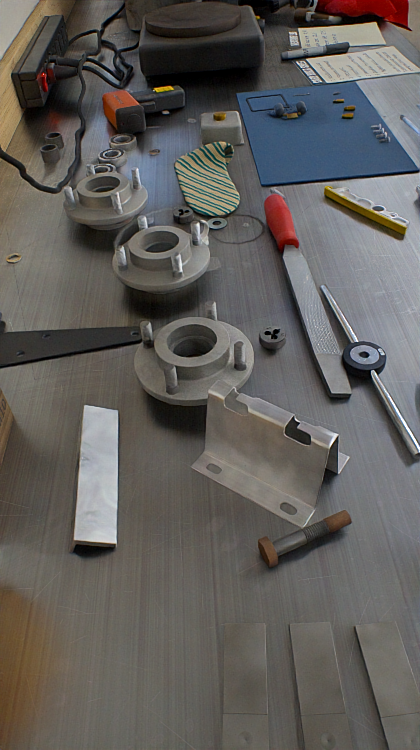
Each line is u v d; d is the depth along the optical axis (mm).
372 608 362
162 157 844
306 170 780
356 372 501
